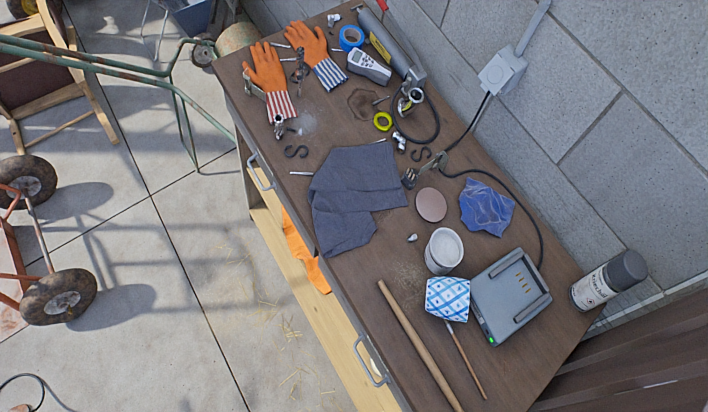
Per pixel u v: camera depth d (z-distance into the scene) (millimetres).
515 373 907
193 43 1937
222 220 1889
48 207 1776
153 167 1947
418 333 909
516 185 1184
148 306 1669
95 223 1781
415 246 1004
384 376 987
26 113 1922
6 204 1643
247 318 1716
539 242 1072
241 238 1867
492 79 981
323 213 960
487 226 1035
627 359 796
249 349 1664
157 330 1635
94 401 1491
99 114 1964
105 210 1814
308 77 1187
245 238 1870
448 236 978
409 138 1140
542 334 959
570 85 916
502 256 1034
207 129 2093
